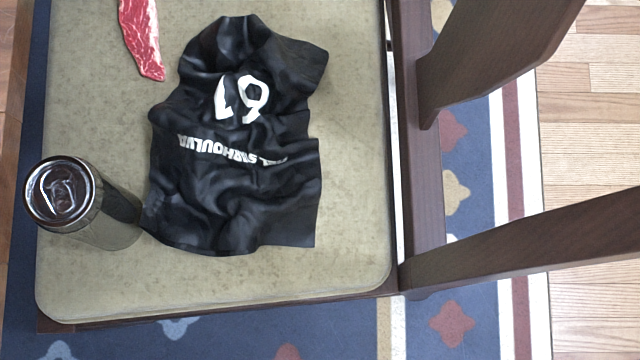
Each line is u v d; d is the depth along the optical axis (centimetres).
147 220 70.2
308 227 73.0
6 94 45.8
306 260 72.8
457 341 116.5
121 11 77.5
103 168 74.7
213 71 76.3
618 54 128.0
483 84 56.1
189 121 70.2
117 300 71.9
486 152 123.4
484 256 49.6
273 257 72.8
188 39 77.9
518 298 118.1
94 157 75.0
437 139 72.7
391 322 117.1
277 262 72.7
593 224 36.7
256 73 73.0
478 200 121.6
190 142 70.1
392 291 76.5
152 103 76.3
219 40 74.5
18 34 47.4
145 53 76.4
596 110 125.7
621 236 34.6
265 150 71.6
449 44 64.0
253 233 70.6
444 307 117.7
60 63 77.2
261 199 72.1
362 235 73.4
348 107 76.3
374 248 73.1
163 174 73.9
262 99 72.0
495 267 47.6
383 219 74.1
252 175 73.1
